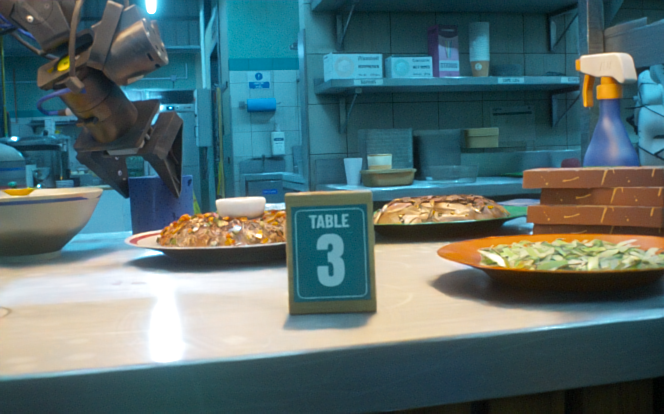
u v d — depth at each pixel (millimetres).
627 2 3292
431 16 3093
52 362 388
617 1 3149
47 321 490
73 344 425
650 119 2318
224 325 463
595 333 437
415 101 3101
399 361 411
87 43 836
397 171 2564
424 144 3121
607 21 3231
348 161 2780
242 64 6117
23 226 760
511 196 3224
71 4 843
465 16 3126
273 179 5857
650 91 2637
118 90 865
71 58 801
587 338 436
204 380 388
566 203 819
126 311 515
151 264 743
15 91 10762
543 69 3220
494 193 2535
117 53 811
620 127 983
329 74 2856
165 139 890
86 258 807
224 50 6451
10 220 752
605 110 991
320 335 429
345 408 406
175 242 728
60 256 832
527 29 3192
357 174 2788
